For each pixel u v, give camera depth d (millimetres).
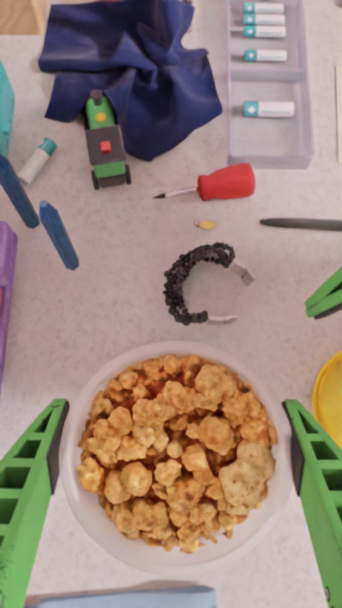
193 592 378
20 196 420
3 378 436
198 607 363
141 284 461
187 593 377
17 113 512
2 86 467
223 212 481
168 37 487
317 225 467
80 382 436
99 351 443
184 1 505
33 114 512
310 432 168
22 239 473
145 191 487
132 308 454
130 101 512
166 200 485
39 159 482
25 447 160
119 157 441
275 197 486
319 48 536
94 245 471
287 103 495
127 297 457
